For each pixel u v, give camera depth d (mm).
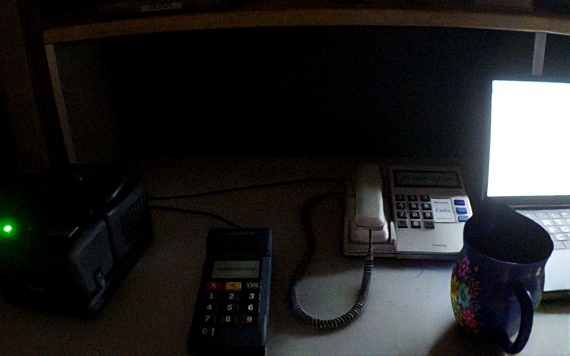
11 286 515
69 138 777
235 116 920
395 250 601
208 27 664
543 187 660
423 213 645
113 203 564
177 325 511
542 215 647
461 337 467
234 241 569
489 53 799
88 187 559
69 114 765
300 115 903
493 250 490
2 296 559
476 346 452
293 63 858
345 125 901
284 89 883
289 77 871
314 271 593
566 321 466
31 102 2636
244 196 792
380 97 866
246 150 951
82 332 501
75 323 515
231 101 906
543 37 605
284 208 748
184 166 922
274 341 484
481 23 611
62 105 750
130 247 599
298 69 862
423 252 592
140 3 695
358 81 858
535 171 656
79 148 803
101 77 875
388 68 839
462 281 435
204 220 725
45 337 492
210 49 863
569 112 632
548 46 774
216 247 570
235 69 876
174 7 695
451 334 473
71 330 504
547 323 468
